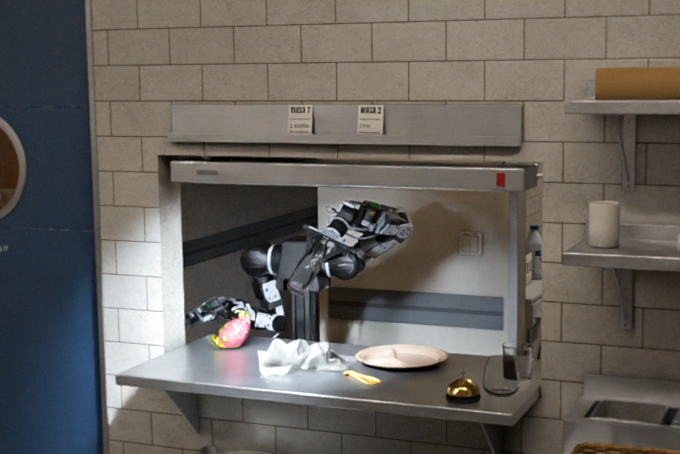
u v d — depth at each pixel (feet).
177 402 11.072
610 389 9.861
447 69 10.086
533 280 17.992
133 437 11.766
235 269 20.788
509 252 14.233
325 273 12.684
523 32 9.804
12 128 12.005
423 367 10.730
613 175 9.675
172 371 10.802
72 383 12.122
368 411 10.768
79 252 11.888
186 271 19.249
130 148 11.359
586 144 9.726
